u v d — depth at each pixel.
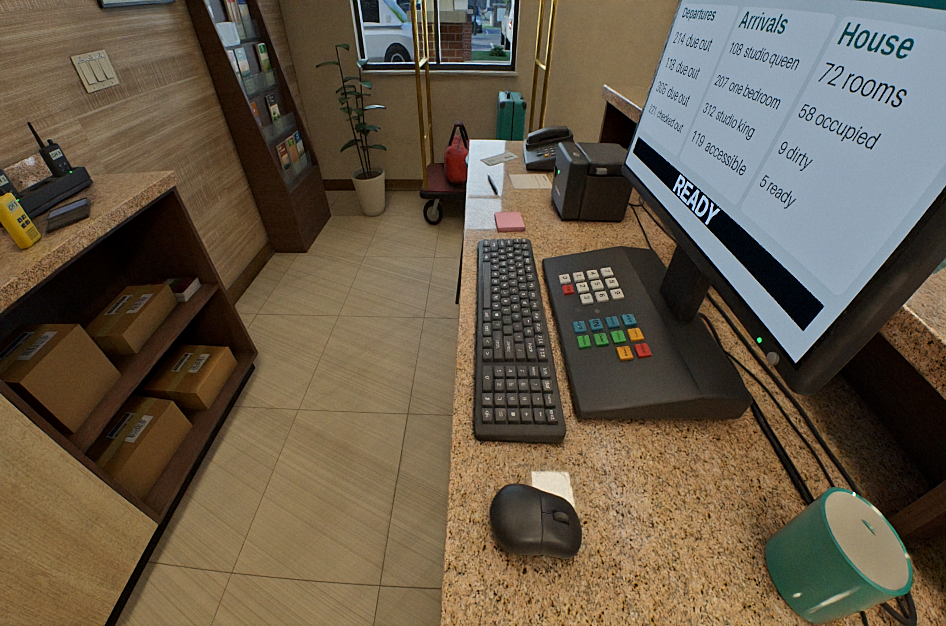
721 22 0.392
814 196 0.268
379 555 1.120
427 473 1.322
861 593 0.232
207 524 1.165
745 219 0.343
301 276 2.247
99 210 0.875
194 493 1.239
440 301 2.070
